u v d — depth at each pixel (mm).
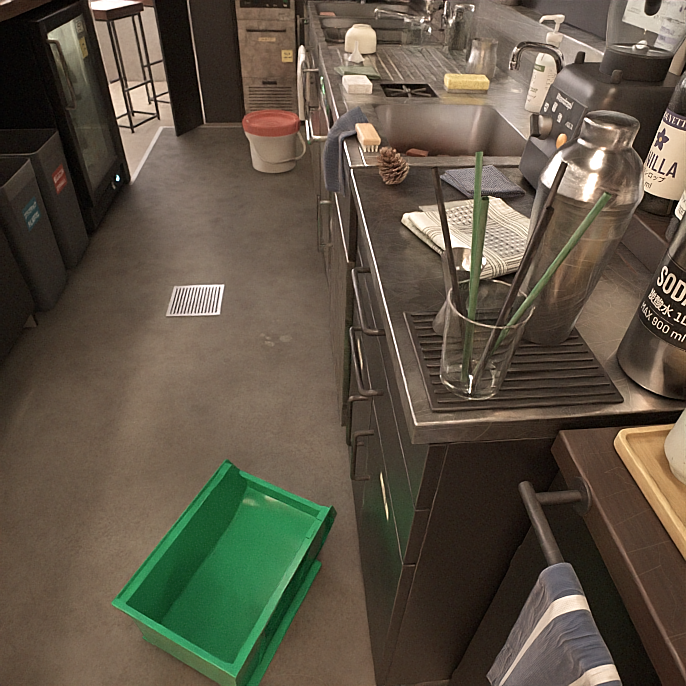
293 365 1751
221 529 1247
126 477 1394
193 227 2460
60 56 1917
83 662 1050
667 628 334
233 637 1085
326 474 1422
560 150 440
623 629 403
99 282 2090
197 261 2231
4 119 2023
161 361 1746
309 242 2382
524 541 586
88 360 1739
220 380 1686
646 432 443
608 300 618
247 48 3280
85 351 1773
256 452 1471
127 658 1059
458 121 1241
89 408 1577
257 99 3508
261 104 3532
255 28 3211
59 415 1552
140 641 1085
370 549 970
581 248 451
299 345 1830
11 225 1683
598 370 517
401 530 644
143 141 3311
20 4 1712
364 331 670
